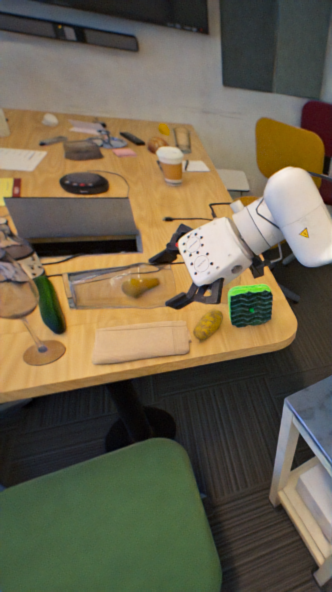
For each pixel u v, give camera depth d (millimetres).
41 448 1210
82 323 720
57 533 681
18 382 596
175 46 1689
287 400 713
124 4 1465
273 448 1365
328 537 952
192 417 1402
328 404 725
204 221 1138
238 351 749
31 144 1348
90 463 795
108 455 817
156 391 1461
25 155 1264
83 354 663
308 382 1646
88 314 742
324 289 2246
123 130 1663
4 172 1142
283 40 1825
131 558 672
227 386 1545
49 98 1641
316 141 1602
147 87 1757
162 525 724
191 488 796
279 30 1791
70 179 1110
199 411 1427
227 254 521
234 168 2217
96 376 637
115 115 1786
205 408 1443
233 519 1152
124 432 1298
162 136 1700
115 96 1732
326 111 2067
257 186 2364
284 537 1140
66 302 756
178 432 1344
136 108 1800
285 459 881
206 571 684
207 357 722
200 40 1710
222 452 1316
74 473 772
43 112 1648
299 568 1083
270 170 1836
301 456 1361
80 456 1213
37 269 773
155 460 822
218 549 1082
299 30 1822
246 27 1728
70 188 1096
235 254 520
